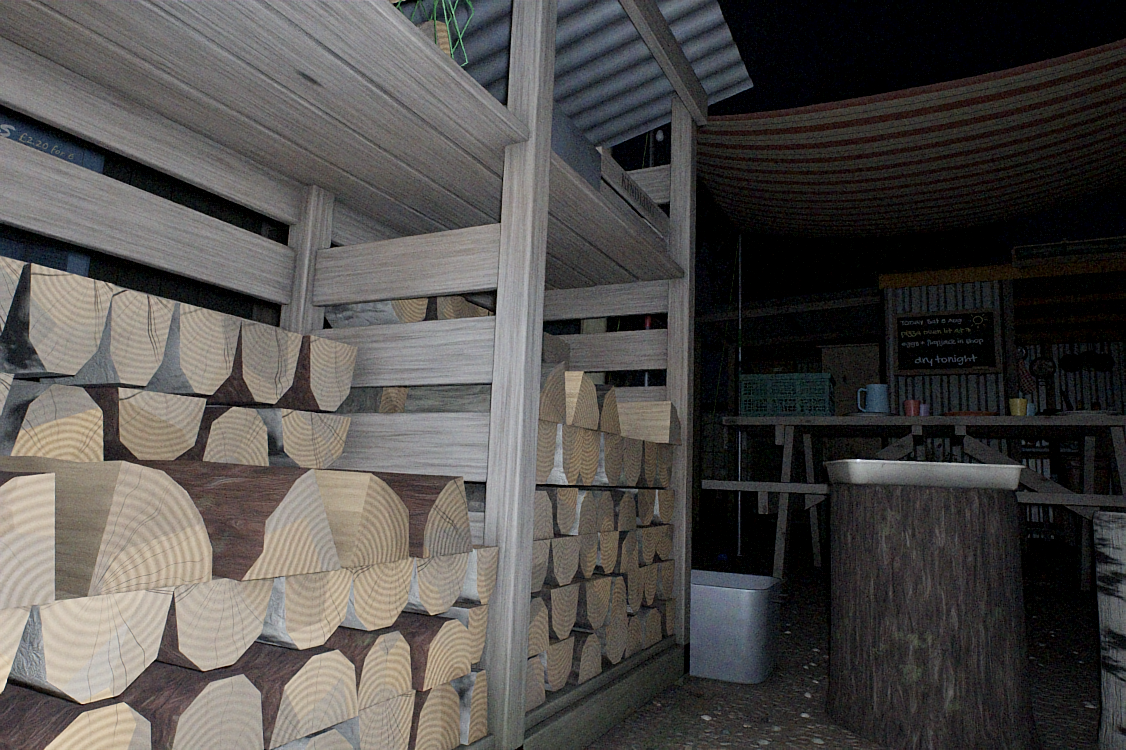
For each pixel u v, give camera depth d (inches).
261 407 41.35
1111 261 207.99
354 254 44.81
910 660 47.04
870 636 49.45
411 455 40.47
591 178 48.26
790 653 72.44
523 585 36.50
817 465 316.67
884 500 49.81
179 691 21.50
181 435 32.24
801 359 342.66
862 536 51.04
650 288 67.06
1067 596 123.66
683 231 64.89
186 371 32.54
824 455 236.58
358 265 44.51
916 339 226.34
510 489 36.48
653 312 66.64
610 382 254.48
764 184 136.31
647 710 52.45
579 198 46.94
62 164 33.95
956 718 45.52
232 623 22.37
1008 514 48.92
